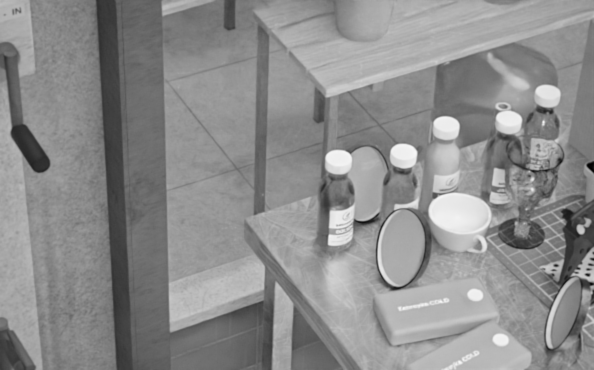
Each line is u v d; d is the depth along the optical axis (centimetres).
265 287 256.0
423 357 222.5
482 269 241.5
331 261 241.6
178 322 283.9
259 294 290.3
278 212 250.0
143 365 264.5
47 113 232.8
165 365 267.2
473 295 232.2
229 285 290.5
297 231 246.7
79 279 256.1
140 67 226.4
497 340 225.1
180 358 292.3
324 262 241.4
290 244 244.3
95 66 232.0
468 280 235.1
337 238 241.1
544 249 245.3
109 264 257.4
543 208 252.9
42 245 247.7
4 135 231.2
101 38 227.6
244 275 292.8
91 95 234.8
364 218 248.8
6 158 234.0
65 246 250.3
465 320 228.9
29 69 217.0
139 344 260.9
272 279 252.2
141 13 220.8
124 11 219.1
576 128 263.2
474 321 229.3
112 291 261.0
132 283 251.6
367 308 233.9
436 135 242.2
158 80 229.5
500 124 243.1
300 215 249.7
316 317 233.7
